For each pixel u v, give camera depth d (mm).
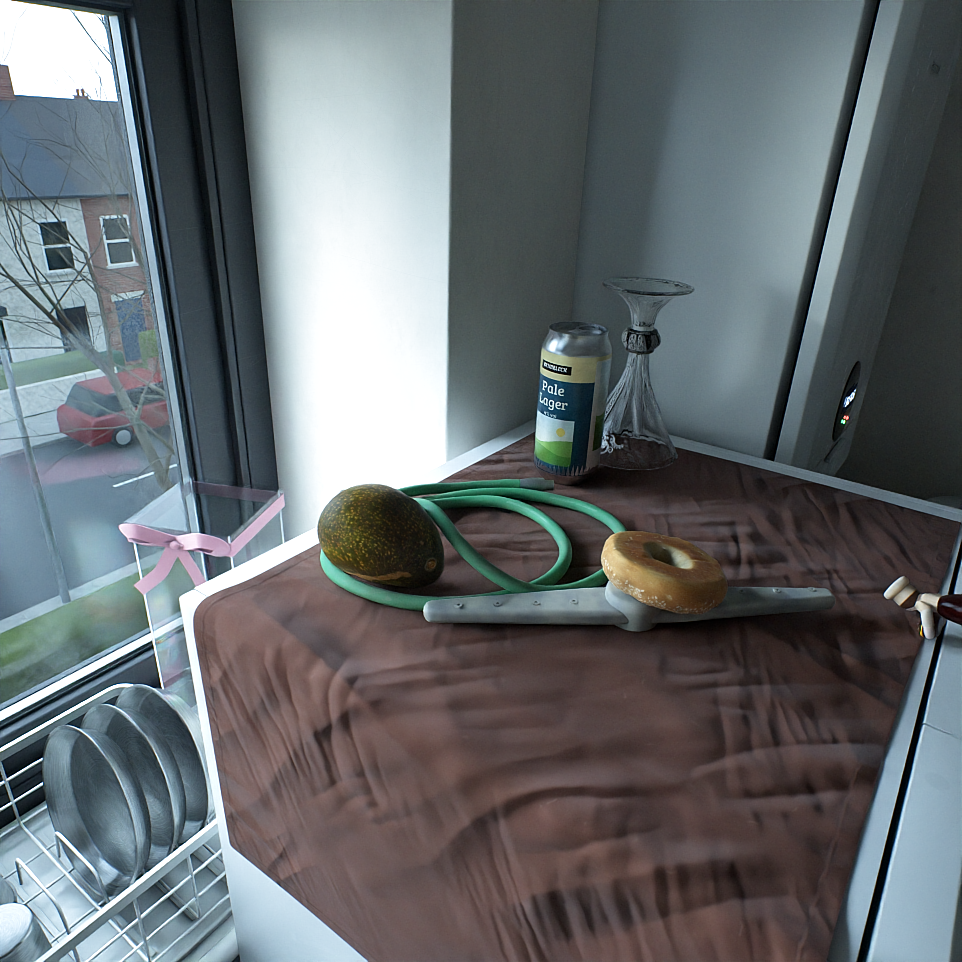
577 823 362
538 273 873
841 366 877
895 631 521
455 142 689
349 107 740
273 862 573
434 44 661
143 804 701
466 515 654
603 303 936
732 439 895
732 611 514
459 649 484
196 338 881
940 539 647
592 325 692
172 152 795
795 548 622
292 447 986
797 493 721
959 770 408
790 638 508
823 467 1000
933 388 1254
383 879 477
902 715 445
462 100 681
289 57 765
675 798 380
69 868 787
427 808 418
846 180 736
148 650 968
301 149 798
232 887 658
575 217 907
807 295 801
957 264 1177
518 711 434
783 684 464
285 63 771
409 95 694
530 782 383
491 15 681
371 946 519
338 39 721
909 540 643
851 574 587
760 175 780
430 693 443
